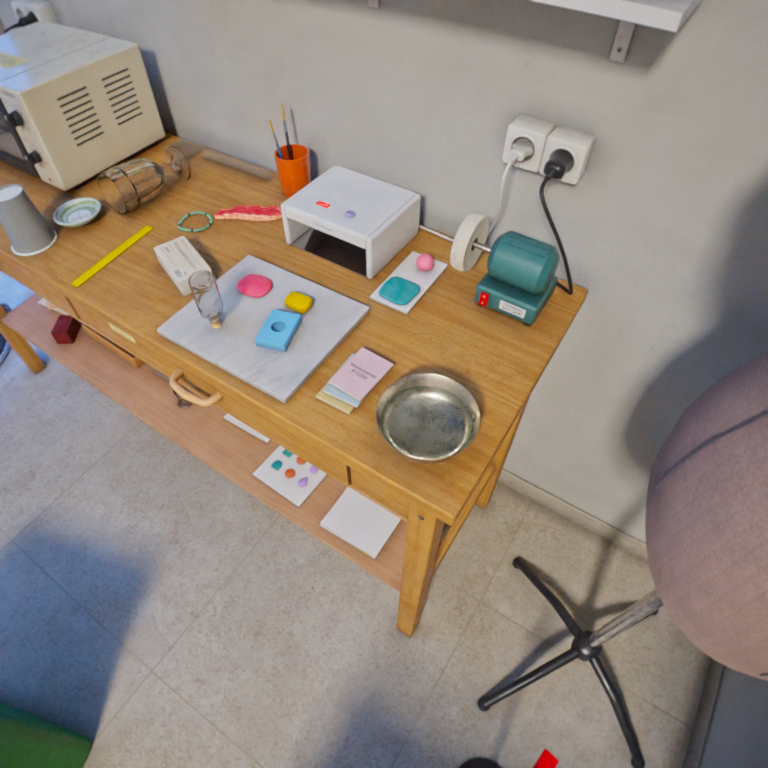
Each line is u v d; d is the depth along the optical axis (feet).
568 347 3.541
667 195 2.518
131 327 2.824
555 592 4.492
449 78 2.734
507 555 4.701
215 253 3.226
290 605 4.417
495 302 2.840
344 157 3.507
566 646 4.215
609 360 3.417
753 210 2.337
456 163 3.066
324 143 3.519
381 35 2.773
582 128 2.532
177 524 4.861
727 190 2.346
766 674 1.729
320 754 3.739
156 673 4.062
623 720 3.671
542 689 4.015
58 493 5.040
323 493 4.113
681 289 2.804
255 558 4.670
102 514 4.911
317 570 4.608
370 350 2.725
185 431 4.464
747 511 1.586
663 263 2.765
